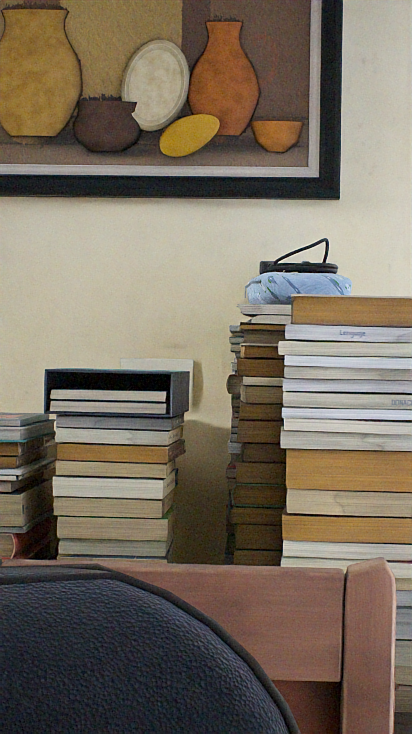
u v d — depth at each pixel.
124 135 2.152
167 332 2.178
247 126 2.159
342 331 1.547
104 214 2.180
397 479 1.546
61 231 2.182
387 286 2.167
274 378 1.711
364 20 2.166
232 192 2.144
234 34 2.154
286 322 1.887
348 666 1.169
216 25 2.154
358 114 2.167
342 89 2.167
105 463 1.653
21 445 1.690
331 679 1.174
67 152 2.168
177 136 2.137
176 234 2.177
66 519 1.655
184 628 0.646
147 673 0.626
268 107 2.158
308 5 2.155
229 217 2.174
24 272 2.184
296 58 2.156
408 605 1.542
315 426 1.537
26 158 2.170
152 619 0.645
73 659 0.621
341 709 1.183
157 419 1.648
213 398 2.177
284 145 2.150
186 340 2.177
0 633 0.621
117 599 0.650
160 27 2.162
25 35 2.160
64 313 2.183
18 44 2.160
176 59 2.156
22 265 2.184
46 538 1.857
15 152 2.170
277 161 2.158
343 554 1.551
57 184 2.158
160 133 2.163
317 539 1.551
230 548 1.921
